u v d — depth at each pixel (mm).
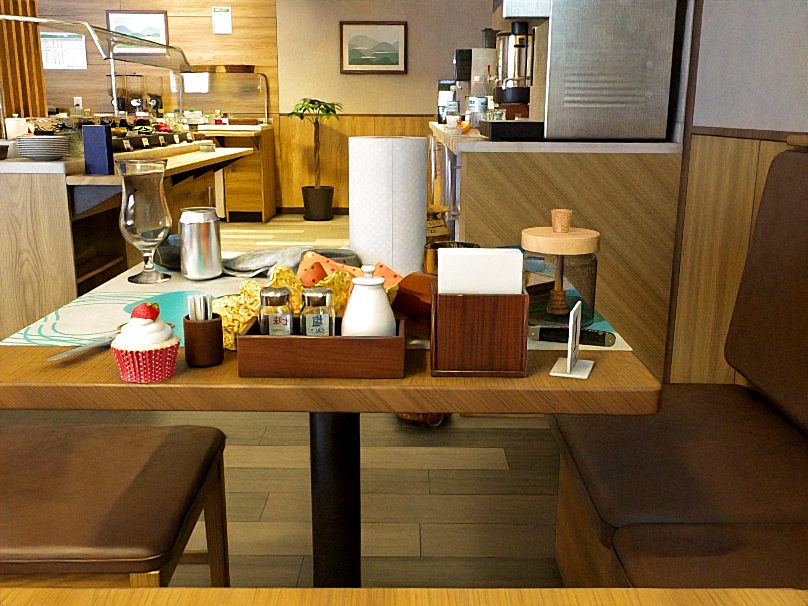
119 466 1249
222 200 7102
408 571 1761
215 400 815
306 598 458
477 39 7326
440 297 819
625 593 465
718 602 457
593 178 2469
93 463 1257
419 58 7368
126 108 7487
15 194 2899
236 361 886
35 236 2935
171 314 1081
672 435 1401
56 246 2943
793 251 1428
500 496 2106
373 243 1228
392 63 7368
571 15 2380
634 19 2382
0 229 2929
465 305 821
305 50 7356
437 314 824
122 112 6919
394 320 855
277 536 1901
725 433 1412
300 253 1277
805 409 1330
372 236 1226
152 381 817
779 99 1803
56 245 2942
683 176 2437
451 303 821
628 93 2430
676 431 1418
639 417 1485
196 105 7477
